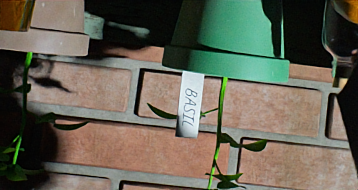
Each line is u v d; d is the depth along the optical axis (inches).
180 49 17.59
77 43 18.36
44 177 26.07
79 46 18.50
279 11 18.40
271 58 17.41
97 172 26.54
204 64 16.99
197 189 26.71
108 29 24.14
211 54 16.97
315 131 27.20
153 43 24.24
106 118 26.76
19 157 26.13
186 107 17.54
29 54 19.51
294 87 27.48
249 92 27.09
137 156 26.42
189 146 26.65
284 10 24.80
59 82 26.51
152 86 26.75
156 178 26.73
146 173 26.71
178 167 26.53
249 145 20.35
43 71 26.49
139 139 26.49
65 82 26.53
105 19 24.16
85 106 26.58
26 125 26.27
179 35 18.19
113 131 26.42
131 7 24.29
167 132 26.62
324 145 27.48
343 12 12.67
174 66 17.64
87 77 26.63
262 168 27.00
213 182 26.93
